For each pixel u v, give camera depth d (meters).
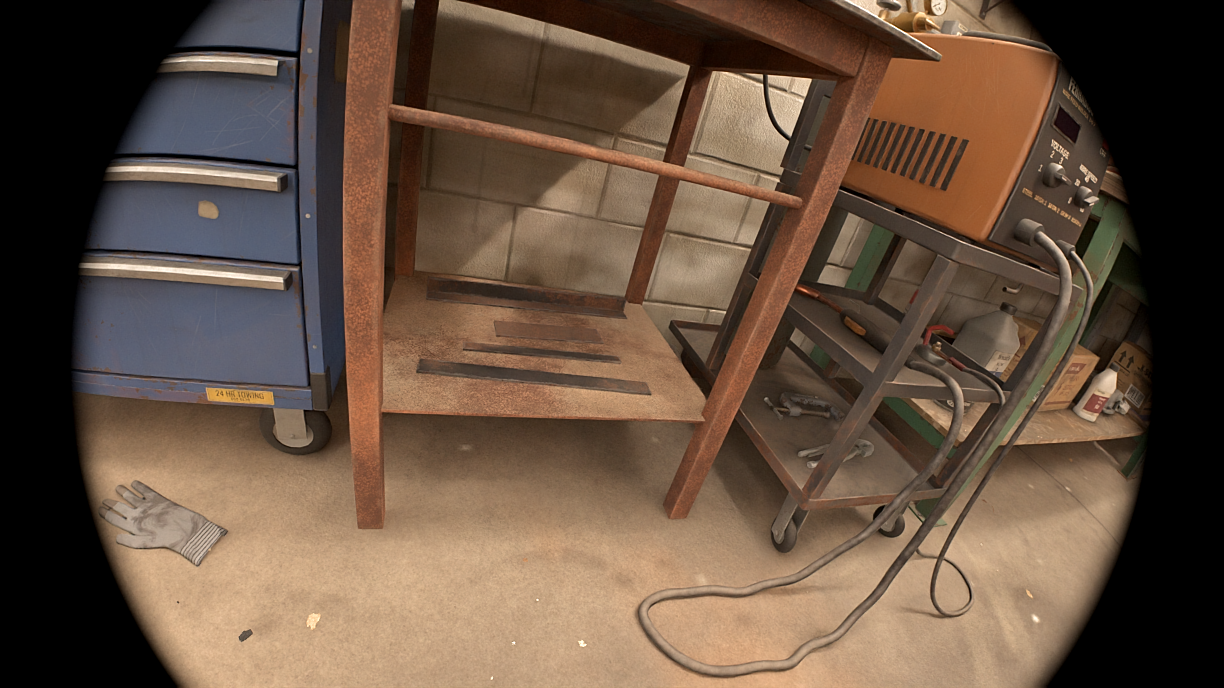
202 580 0.574
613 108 1.041
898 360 0.656
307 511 0.726
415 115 0.457
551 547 0.796
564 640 0.661
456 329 0.876
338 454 0.846
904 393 0.700
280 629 0.560
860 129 0.573
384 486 0.736
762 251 0.984
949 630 0.821
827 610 0.812
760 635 0.741
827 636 0.733
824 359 1.499
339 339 0.773
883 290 1.556
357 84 0.417
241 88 0.464
